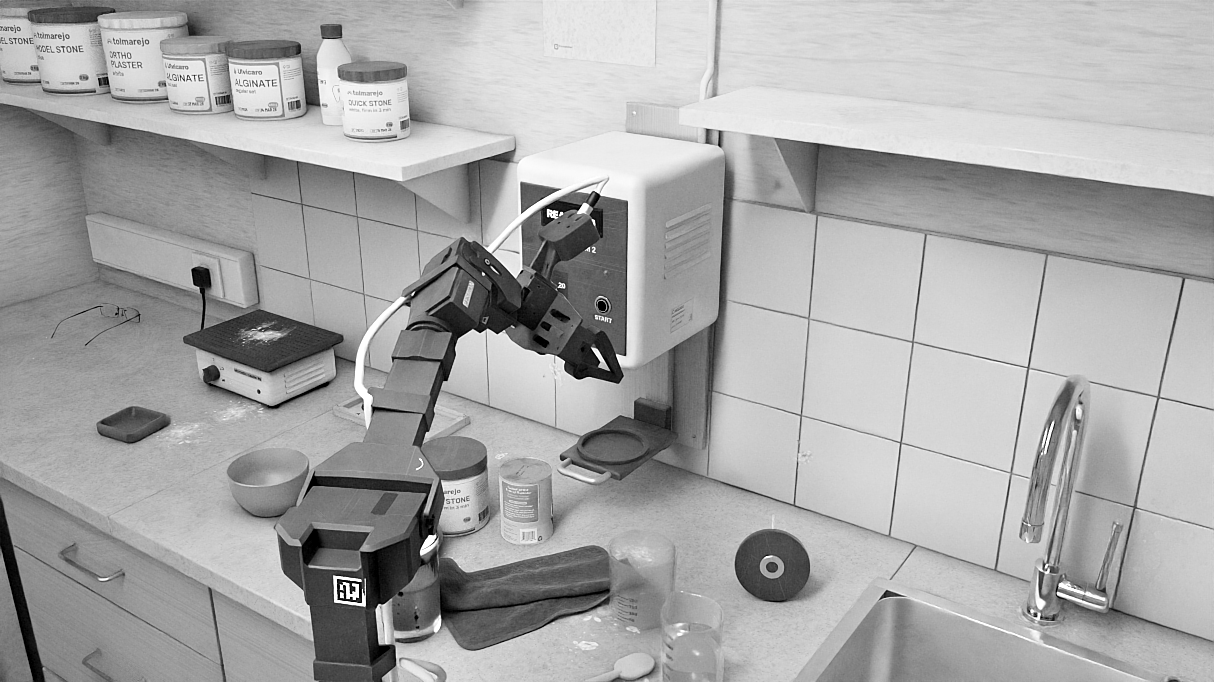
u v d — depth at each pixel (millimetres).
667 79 1566
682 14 1519
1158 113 1221
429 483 820
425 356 921
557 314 1091
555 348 1037
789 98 1395
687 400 1698
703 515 1640
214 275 2265
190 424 1914
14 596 2097
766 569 1428
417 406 880
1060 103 1276
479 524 1595
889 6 1353
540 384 1888
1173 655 1342
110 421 1893
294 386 1984
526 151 1755
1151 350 1295
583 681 1296
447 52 1784
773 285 1562
